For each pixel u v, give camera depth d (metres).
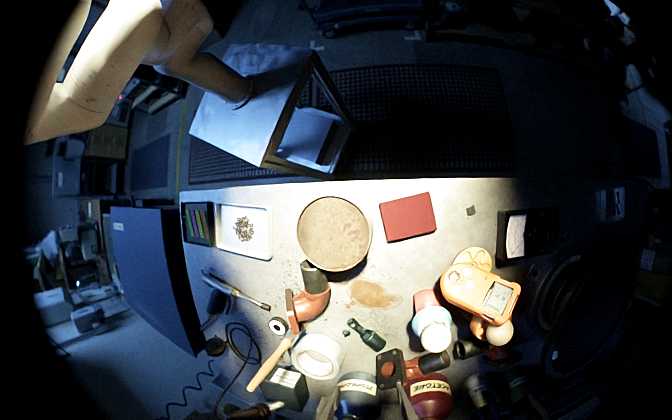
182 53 0.271
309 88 1.332
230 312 0.434
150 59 0.177
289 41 1.371
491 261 0.321
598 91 0.827
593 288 0.199
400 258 0.354
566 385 0.185
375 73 1.247
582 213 0.272
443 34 1.057
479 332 0.248
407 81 1.208
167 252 0.456
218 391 0.410
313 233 0.314
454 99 1.150
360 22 1.094
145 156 1.796
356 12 0.980
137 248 0.494
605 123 0.835
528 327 0.296
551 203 0.293
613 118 0.793
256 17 1.452
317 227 0.312
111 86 0.093
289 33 1.373
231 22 1.523
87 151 1.163
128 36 0.074
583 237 0.270
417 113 1.199
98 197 1.655
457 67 1.136
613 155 0.825
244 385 0.446
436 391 0.276
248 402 0.378
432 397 0.262
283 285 0.399
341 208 0.305
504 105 1.079
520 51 1.019
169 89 1.387
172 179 1.643
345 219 0.304
